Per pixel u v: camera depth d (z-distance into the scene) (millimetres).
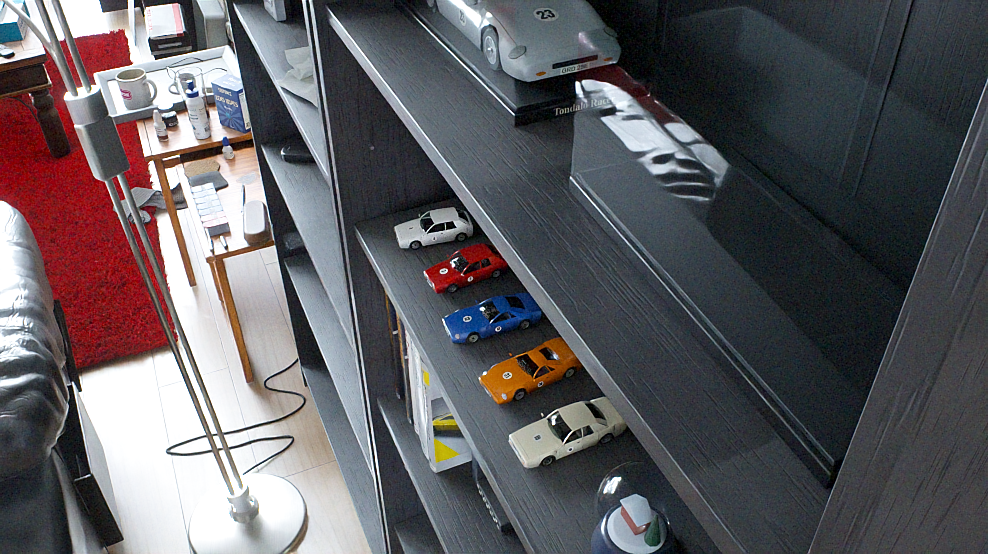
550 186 634
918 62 538
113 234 2882
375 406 1305
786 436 441
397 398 1292
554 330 933
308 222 1648
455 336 908
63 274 2697
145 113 2493
